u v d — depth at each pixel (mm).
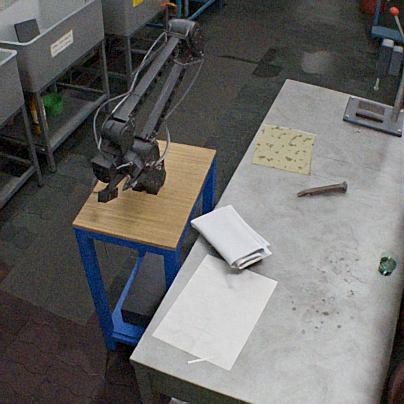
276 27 4301
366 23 4516
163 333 1202
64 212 2606
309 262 1368
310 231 1451
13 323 2103
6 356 1978
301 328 1214
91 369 1962
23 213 2601
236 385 1102
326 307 1259
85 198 2684
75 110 3012
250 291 1296
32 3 2821
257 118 3246
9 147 3013
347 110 1889
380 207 1526
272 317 1239
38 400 1840
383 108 1891
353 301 1271
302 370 1128
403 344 1497
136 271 2154
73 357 1998
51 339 2056
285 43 4074
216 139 3075
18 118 2962
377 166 1672
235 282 1317
